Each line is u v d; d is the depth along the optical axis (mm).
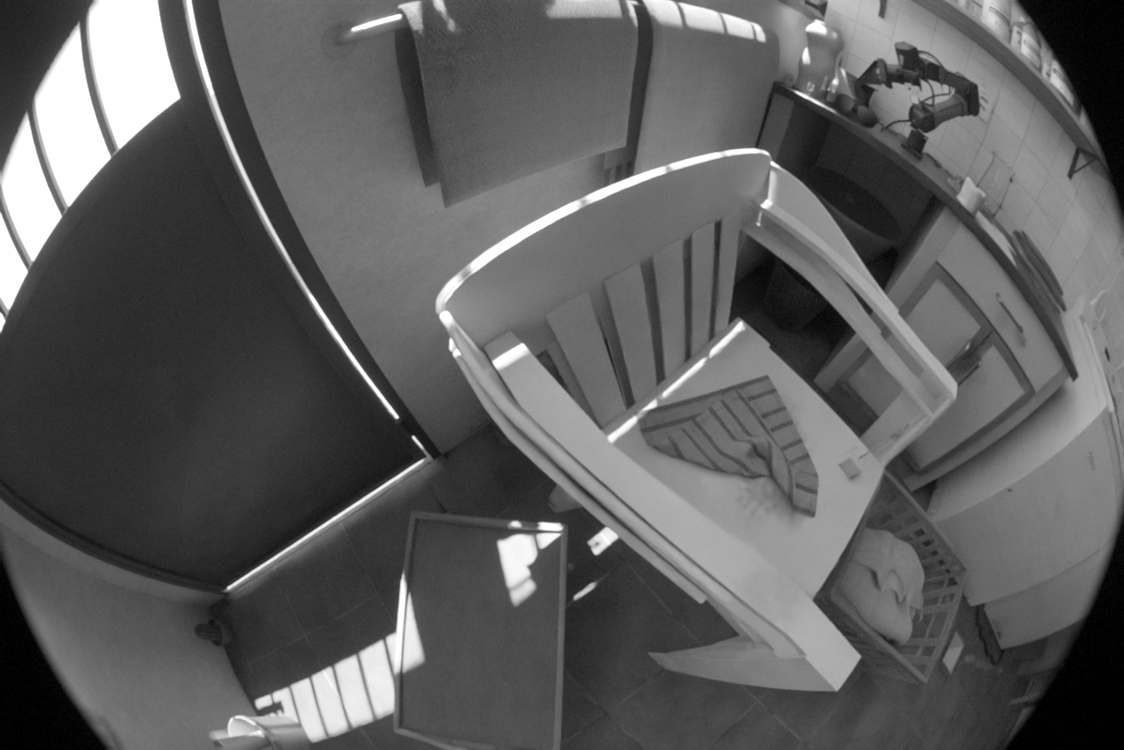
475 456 1014
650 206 390
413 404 775
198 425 411
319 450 673
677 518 271
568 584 825
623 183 348
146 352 281
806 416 546
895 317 402
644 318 492
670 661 565
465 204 522
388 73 305
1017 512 363
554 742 440
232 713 392
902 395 445
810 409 553
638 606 788
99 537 253
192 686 334
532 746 442
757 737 528
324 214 381
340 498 837
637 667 697
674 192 401
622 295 448
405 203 454
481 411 994
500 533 693
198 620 556
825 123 910
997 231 421
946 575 514
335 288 466
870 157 892
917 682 326
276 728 410
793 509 459
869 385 920
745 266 1331
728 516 462
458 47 252
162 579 444
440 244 545
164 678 256
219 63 158
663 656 605
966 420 599
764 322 1298
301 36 204
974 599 502
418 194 457
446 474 983
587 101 393
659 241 444
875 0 418
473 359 282
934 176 488
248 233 319
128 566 334
